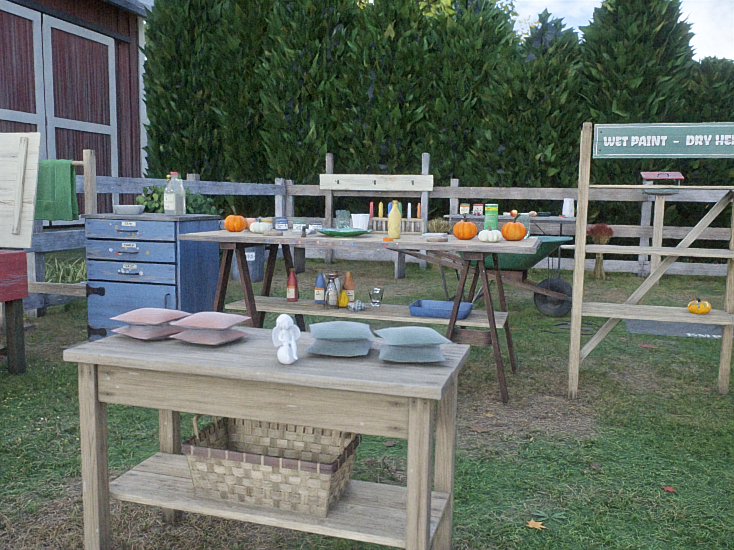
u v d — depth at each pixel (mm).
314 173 9778
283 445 1746
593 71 8767
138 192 6058
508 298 6279
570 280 7669
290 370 1408
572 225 8203
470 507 2057
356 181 8799
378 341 1700
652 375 3588
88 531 1611
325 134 9832
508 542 1843
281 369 1415
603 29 8781
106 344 1618
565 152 8912
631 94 8501
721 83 8661
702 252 3052
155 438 2575
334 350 1498
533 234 9094
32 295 4904
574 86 8829
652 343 4432
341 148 9882
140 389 1536
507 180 8887
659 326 5010
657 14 8551
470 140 9345
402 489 1681
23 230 3451
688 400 3179
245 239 3315
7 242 3475
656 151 2937
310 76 9844
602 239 7771
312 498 1523
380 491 1668
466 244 3024
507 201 8840
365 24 9559
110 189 5684
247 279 3437
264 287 4016
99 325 3858
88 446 1582
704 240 8899
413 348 1482
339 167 9907
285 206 9297
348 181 8831
